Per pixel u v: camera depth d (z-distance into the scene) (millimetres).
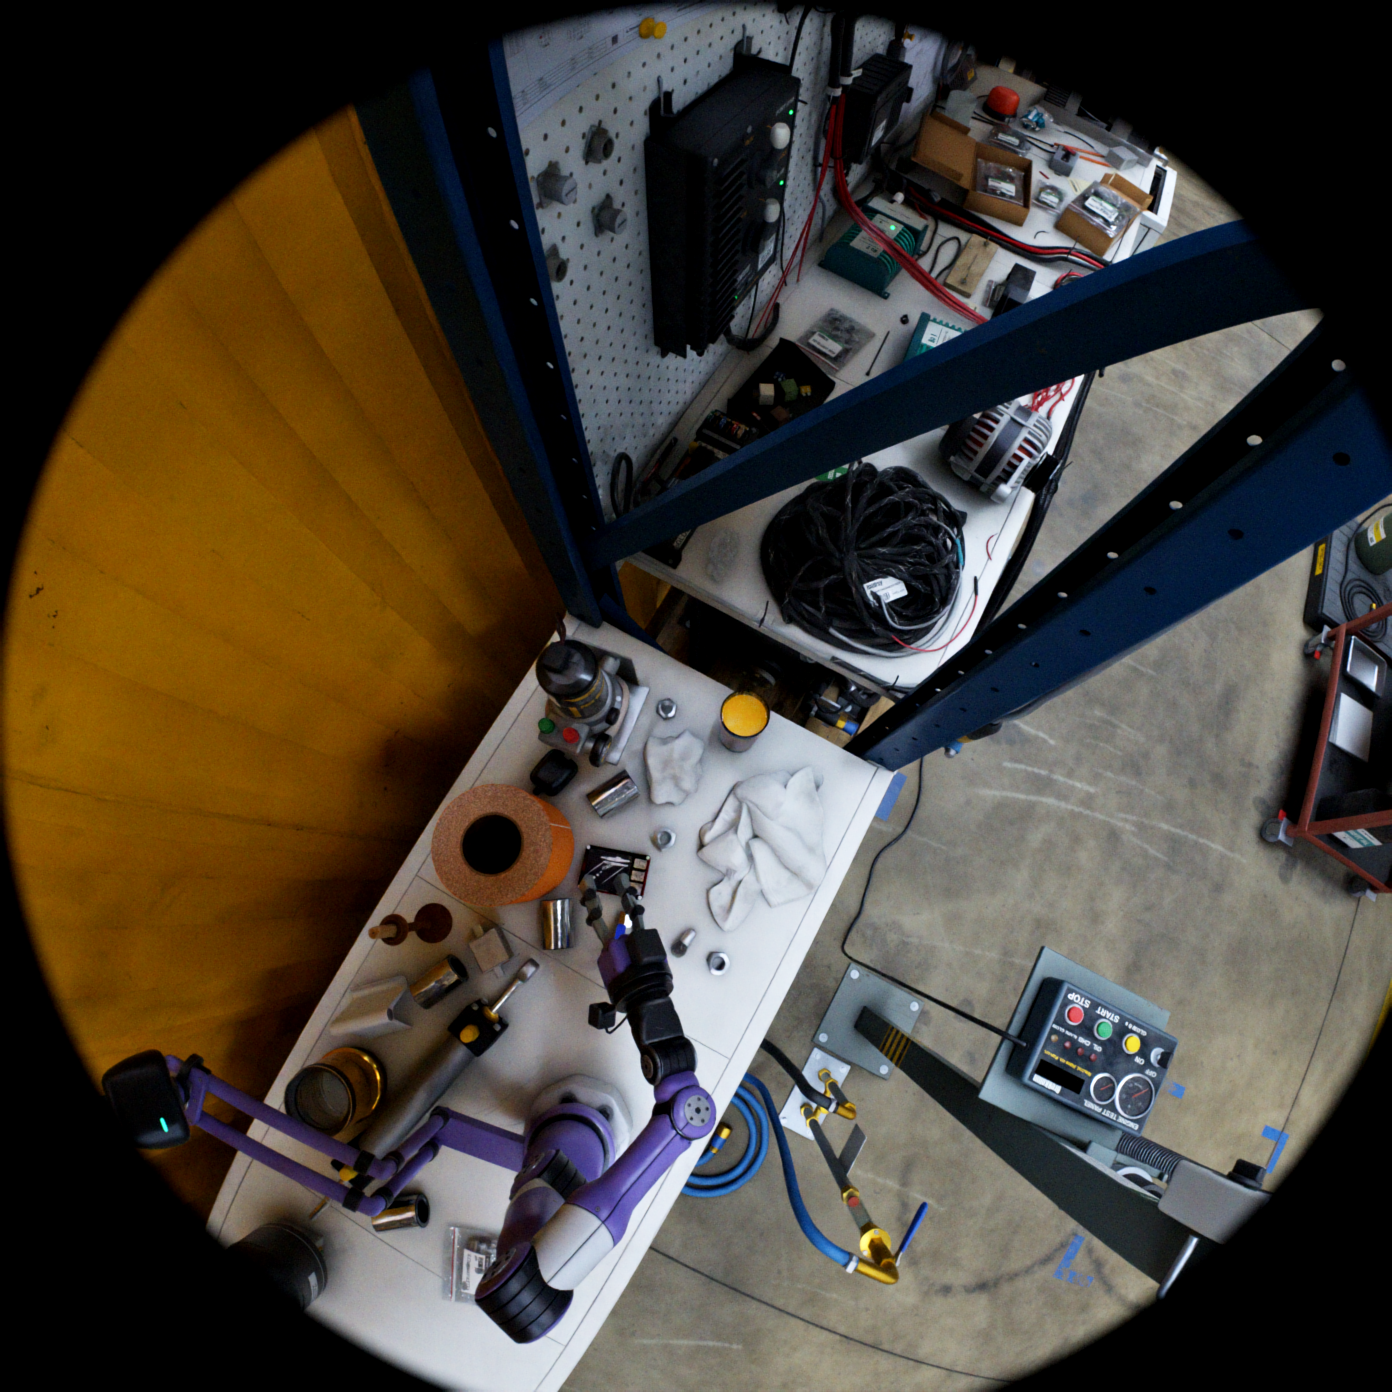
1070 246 1233
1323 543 2219
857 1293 1590
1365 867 1780
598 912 687
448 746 1157
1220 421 333
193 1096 553
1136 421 2361
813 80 782
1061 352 304
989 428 934
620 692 928
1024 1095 880
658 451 1042
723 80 602
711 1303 1569
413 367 596
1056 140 1351
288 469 537
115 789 494
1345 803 1707
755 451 506
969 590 1007
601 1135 768
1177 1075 1770
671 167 579
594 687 797
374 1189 818
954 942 1846
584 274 611
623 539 755
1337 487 255
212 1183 958
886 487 928
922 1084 1228
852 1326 1564
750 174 645
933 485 1052
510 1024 888
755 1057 1744
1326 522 274
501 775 975
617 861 929
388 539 745
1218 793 1999
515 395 526
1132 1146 1184
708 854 925
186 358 391
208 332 410
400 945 906
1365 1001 1838
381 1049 869
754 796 935
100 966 563
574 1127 747
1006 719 705
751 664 1684
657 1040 605
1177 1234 526
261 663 648
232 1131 565
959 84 1345
